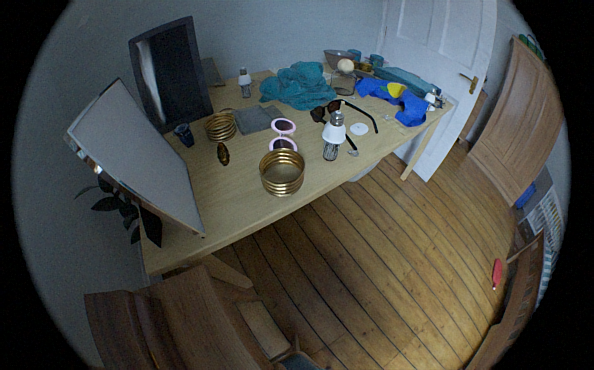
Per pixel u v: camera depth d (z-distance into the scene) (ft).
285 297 2.638
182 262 0.783
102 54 0.953
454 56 2.086
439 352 1.222
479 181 4.291
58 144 0.768
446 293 2.207
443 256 2.825
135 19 0.984
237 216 0.952
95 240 1.263
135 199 0.458
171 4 1.170
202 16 1.580
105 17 0.573
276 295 2.660
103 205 1.329
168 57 1.152
